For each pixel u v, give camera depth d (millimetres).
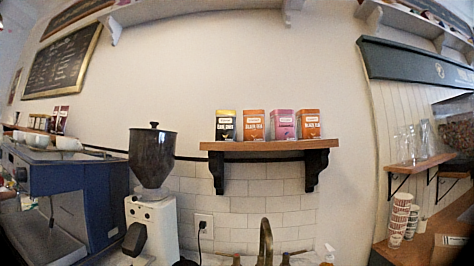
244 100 694
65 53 905
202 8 823
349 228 507
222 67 741
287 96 685
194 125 681
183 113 698
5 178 357
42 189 201
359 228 499
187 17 849
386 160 542
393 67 615
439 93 582
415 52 627
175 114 700
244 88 707
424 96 591
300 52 736
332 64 710
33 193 173
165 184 614
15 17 938
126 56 817
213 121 680
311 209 547
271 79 710
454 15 785
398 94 612
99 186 410
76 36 940
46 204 325
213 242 537
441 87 589
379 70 617
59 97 809
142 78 764
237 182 601
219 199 587
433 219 369
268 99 687
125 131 697
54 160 267
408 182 493
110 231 397
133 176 629
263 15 811
